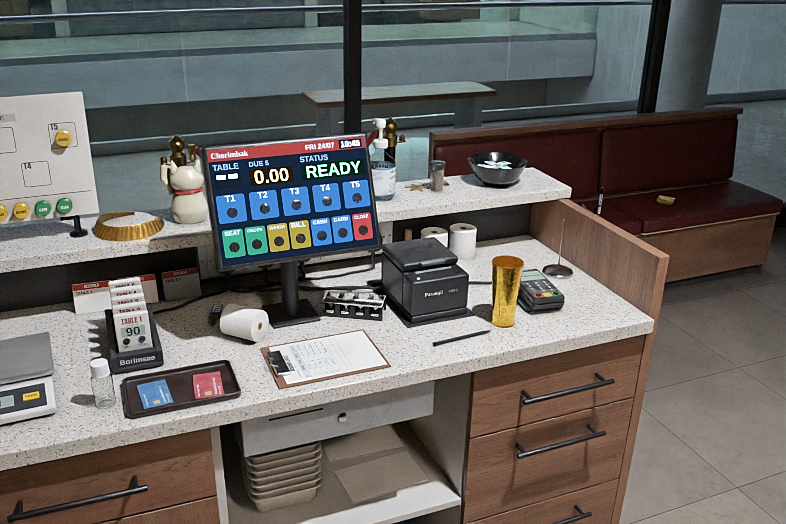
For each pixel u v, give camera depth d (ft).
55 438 4.305
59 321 5.558
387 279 5.948
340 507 5.746
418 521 6.871
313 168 5.141
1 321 5.539
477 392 5.431
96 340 5.320
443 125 23.440
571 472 6.178
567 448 6.042
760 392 10.252
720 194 13.344
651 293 5.747
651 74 13.139
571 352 5.636
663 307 12.522
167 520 4.842
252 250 5.005
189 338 5.373
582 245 6.496
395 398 5.134
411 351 5.269
